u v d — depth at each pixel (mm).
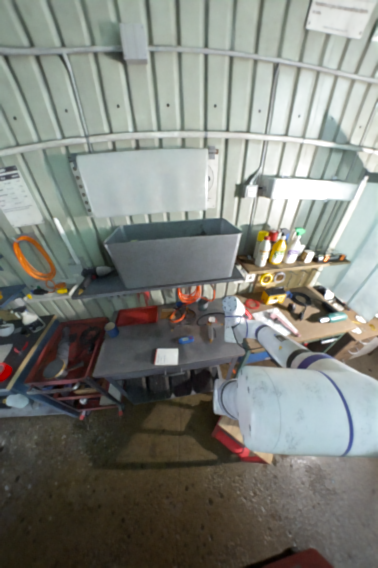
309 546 730
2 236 798
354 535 747
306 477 959
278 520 813
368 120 702
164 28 449
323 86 597
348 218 1074
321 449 186
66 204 775
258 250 955
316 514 815
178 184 717
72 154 641
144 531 799
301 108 649
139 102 577
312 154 794
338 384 224
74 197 755
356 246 1264
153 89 564
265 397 217
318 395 212
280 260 1007
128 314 1251
